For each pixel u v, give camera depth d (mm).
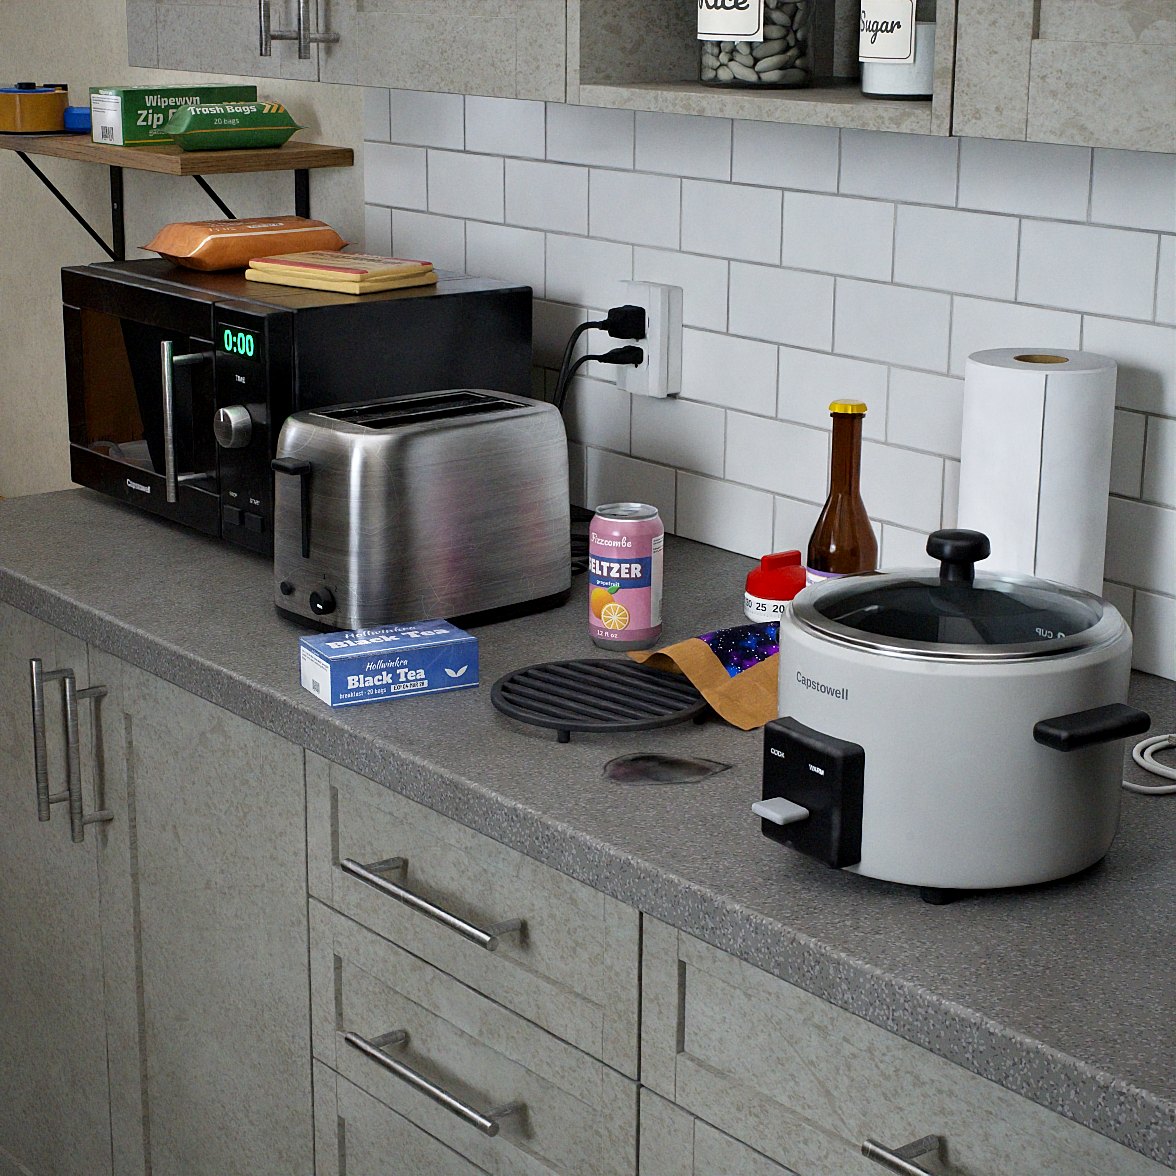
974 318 2132
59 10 3449
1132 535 2029
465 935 1779
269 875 2098
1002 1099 1420
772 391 2358
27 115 3025
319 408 2178
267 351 2296
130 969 2355
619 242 2510
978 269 2119
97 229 3463
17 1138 2681
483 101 2660
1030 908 1534
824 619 1558
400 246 2835
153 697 2222
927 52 1817
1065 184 2026
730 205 2364
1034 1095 1349
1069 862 1542
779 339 2338
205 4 2510
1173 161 1935
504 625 2172
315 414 2145
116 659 2271
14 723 2505
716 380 2422
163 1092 2359
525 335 2486
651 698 1909
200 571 2354
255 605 2232
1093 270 2017
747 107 1867
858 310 2246
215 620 2181
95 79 3395
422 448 2081
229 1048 2230
